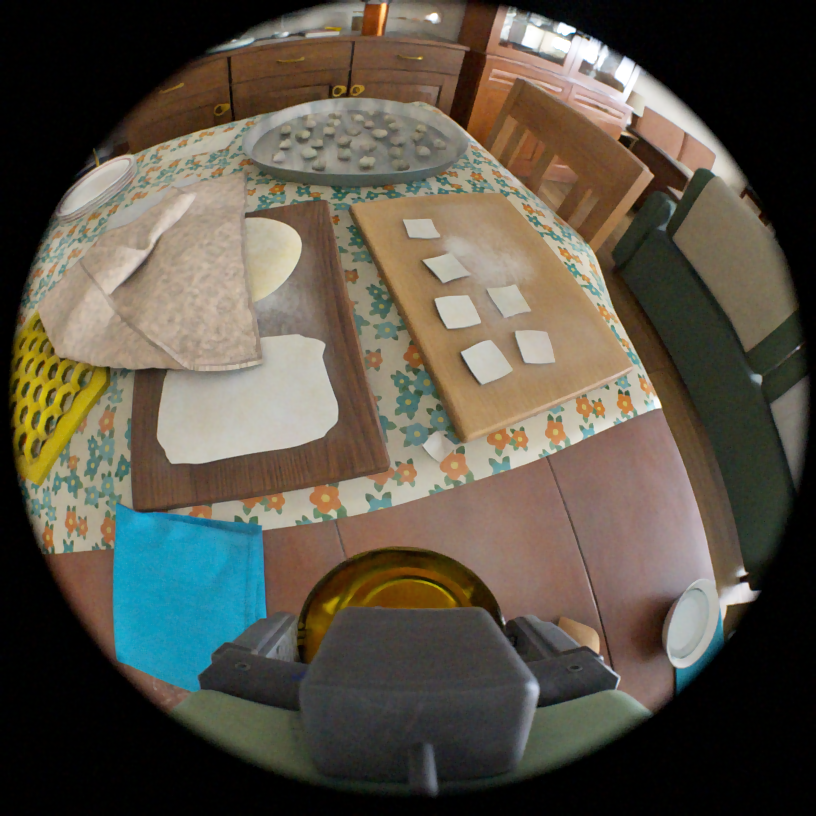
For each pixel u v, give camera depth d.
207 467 0.228
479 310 0.326
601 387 0.331
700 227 0.953
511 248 0.378
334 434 0.254
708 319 1.082
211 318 0.273
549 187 1.959
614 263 1.689
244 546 0.219
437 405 0.296
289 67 0.934
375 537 0.244
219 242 0.310
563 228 0.456
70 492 0.202
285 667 0.063
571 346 0.326
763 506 0.855
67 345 0.230
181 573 0.200
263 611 0.203
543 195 1.881
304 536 0.236
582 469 0.290
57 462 0.209
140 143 0.921
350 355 0.284
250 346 0.267
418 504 0.259
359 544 0.240
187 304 0.274
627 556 0.258
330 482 0.249
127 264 0.288
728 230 0.824
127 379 0.260
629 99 1.404
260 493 0.231
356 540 0.241
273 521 0.236
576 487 0.281
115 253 0.284
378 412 0.286
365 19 0.840
